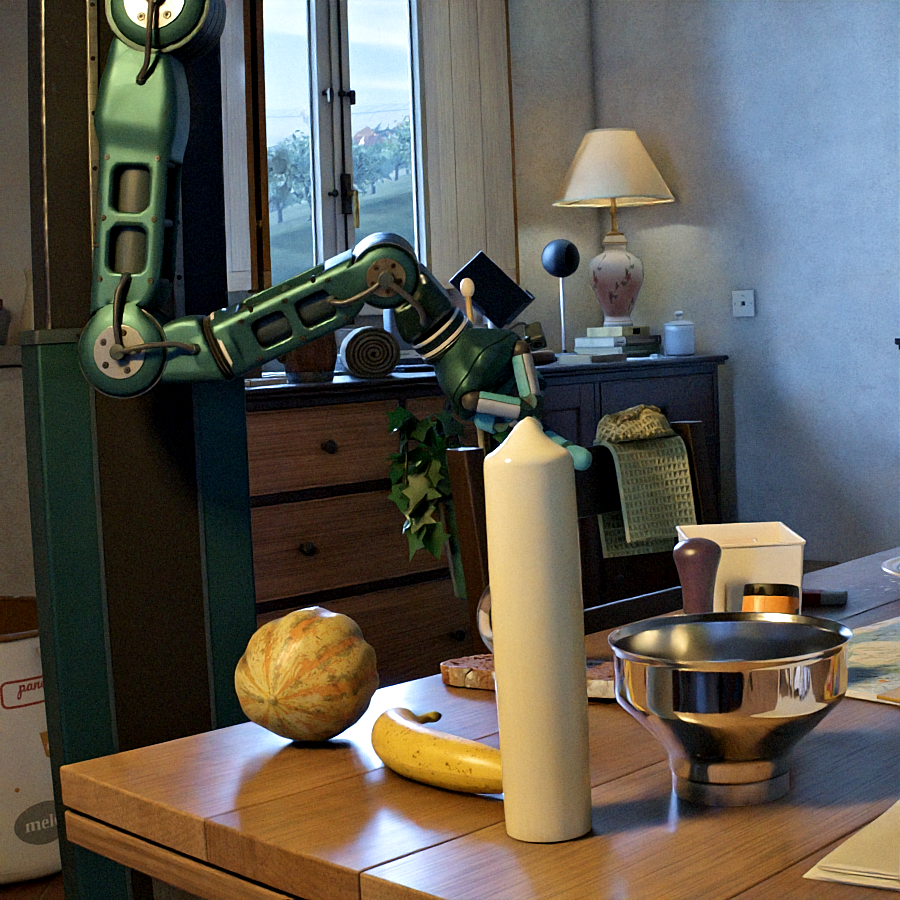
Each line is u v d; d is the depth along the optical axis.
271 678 1.017
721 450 4.858
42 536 1.631
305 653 1.021
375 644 3.684
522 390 1.487
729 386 4.819
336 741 1.053
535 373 1.495
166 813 0.910
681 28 4.834
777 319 4.675
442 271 4.762
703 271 4.855
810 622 0.938
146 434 1.650
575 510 0.828
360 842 0.837
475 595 1.527
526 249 4.871
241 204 3.916
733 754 0.857
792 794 0.884
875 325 4.435
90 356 1.473
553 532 0.814
